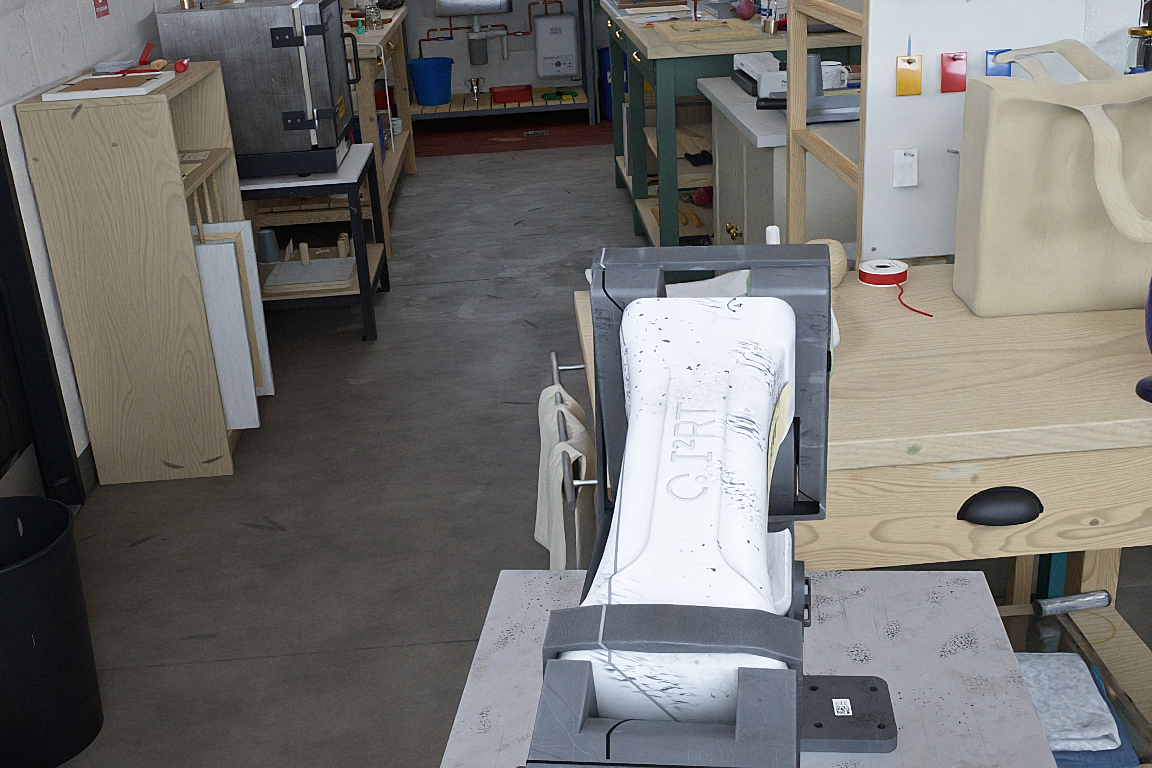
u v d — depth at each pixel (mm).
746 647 329
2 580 2054
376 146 5011
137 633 2623
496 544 2888
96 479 3328
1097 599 2128
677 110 5509
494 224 5628
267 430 3588
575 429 1718
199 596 2748
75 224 3052
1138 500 1487
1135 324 1716
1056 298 1761
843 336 1739
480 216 5780
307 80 3992
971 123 1757
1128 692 1927
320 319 4505
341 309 4600
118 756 2245
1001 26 1999
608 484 1423
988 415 1465
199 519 3093
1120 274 1751
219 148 3590
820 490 522
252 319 3501
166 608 2709
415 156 7181
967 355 1646
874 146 2059
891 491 1463
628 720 325
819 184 3155
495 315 4432
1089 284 1754
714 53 4049
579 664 333
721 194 4022
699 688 334
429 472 3266
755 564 361
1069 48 1921
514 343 4149
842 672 886
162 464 3300
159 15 3880
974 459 1439
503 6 7579
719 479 388
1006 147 1686
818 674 885
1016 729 817
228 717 2333
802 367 484
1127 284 1754
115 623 2664
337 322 4462
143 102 2955
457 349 4127
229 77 3960
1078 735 1793
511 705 872
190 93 3537
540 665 915
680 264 485
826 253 480
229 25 3902
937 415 1474
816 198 3168
